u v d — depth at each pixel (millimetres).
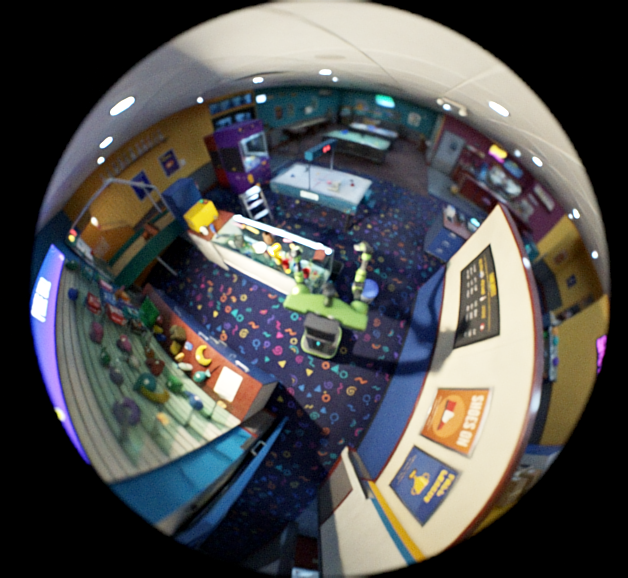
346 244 3294
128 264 1732
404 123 6874
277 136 5429
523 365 429
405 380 1771
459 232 2431
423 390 1323
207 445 678
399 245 3345
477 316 1042
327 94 5640
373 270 3047
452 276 1736
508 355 577
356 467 1194
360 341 2493
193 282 2864
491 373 655
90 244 1168
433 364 1403
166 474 247
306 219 3588
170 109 1010
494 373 629
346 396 2134
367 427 1894
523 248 684
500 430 347
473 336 1001
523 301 583
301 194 2996
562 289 1864
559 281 2052
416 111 5741
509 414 357
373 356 2391
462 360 1015
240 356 2204
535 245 2904
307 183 2987
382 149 4306
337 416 2000
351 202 2688
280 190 3109
